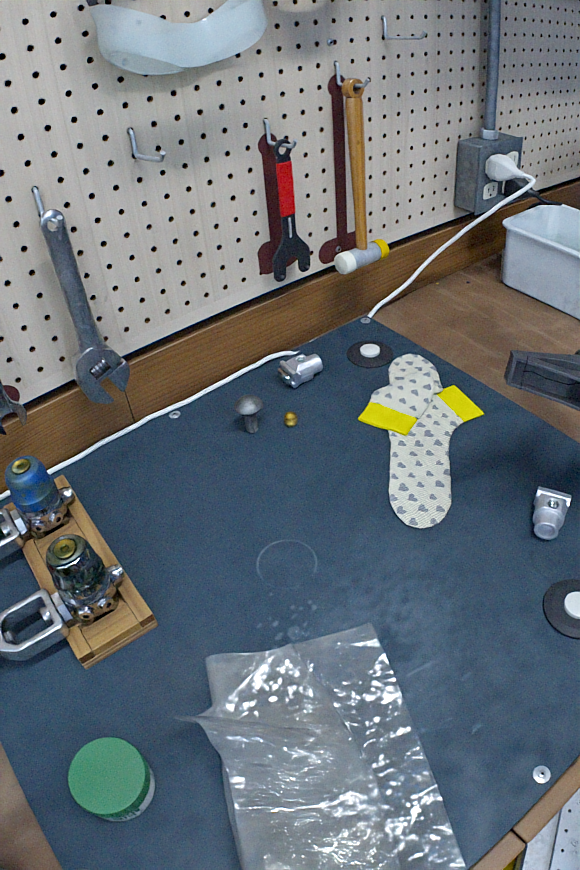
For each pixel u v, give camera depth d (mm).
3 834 362
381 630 479
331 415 681
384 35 587
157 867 348
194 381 716
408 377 694
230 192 600
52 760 407
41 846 358
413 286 879
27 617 505
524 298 858
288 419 662
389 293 854
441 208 819
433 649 462
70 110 450
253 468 627
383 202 743
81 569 441
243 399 638
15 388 566
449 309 842
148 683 456
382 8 567
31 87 416
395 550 538
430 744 405
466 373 723
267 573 529
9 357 571
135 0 420
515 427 646
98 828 368
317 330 802
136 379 660
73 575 438
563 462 602
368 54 596
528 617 475
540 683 430
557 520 516
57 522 545
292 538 556
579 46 802
